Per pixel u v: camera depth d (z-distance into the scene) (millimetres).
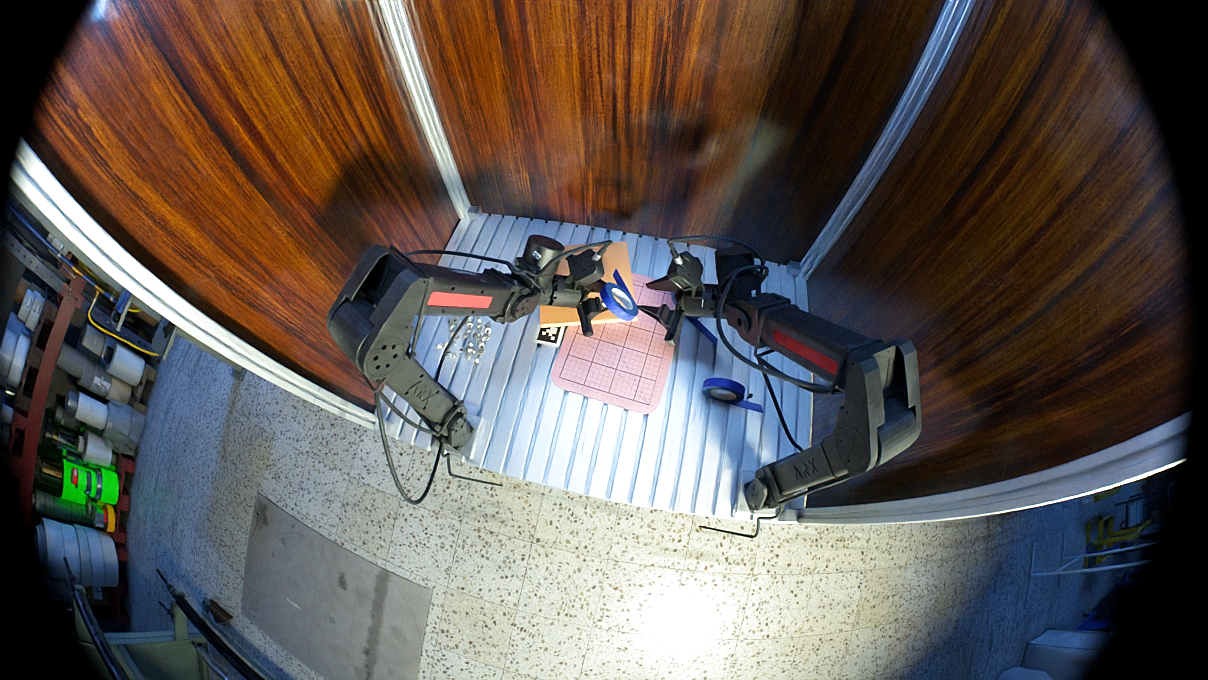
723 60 451
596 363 739
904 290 434
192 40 136
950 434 290
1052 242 154
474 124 665
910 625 953
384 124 538
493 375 734
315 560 1179
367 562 1207
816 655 987
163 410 1443
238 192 296
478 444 673
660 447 679
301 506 1296
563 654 1079
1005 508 160
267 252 372
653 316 668
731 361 751
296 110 341
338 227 507
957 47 233
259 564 1117
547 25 453
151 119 135
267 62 257
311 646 966
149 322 1541
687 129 591
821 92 439
